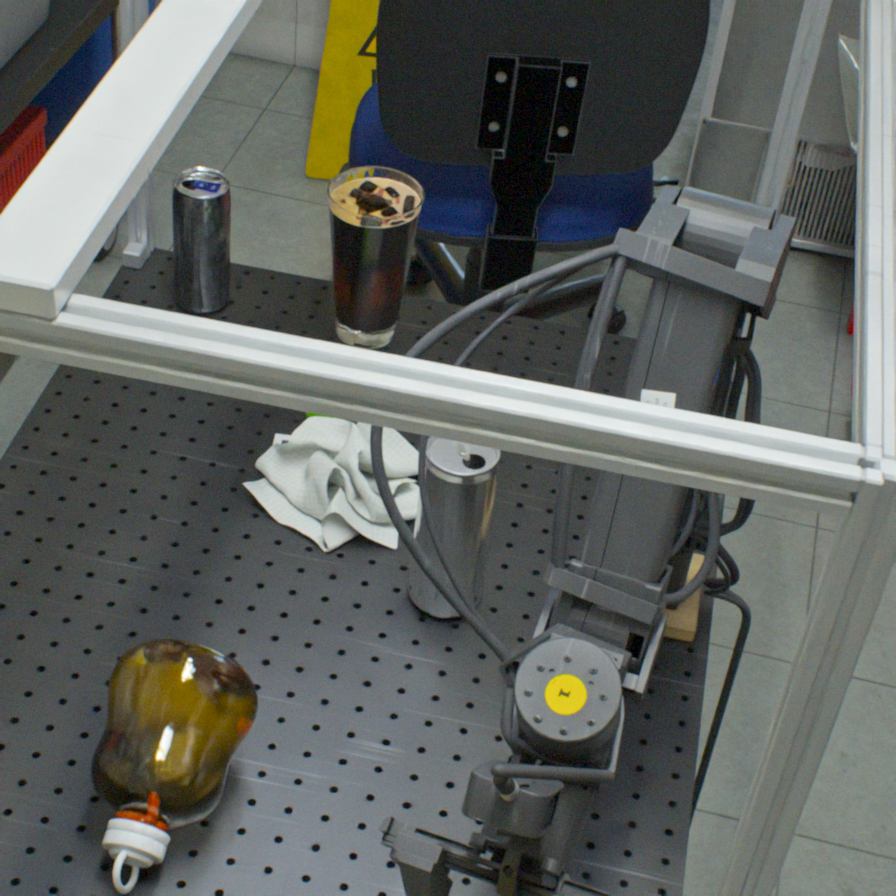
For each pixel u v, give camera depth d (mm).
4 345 629
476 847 1006
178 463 1438
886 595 2545
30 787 1170
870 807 2235
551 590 1069
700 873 2131
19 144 2665
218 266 1567
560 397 610
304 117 3470
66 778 1178
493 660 1298
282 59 3631
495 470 1238
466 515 1248
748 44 2992
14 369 2771
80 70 3026
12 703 1225
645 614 1033
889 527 600
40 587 1314
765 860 731
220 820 1163
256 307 1620
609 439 600
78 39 2613
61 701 1234
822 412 2872
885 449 610
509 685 1039
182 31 762
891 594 2547
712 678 2385
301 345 619
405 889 1007
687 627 1322
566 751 982
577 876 1153
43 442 1443
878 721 2351
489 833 1009
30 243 626
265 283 1648
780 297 3124
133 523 1377
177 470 1431
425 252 2921
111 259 3030
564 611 1050
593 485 1463
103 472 1421
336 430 1428
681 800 1211
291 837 1157
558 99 2175
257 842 1152
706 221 1053
